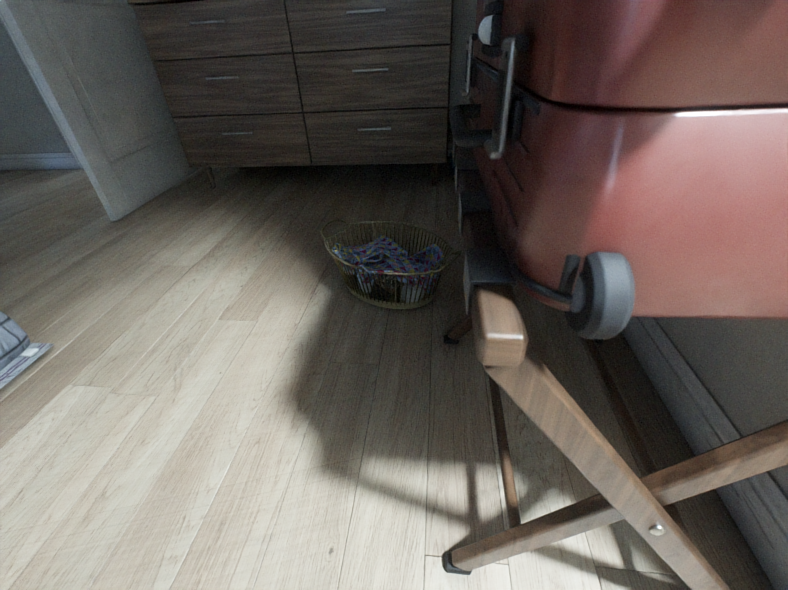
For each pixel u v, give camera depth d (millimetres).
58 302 1217
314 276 1268
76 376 935
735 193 184
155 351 997
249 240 1526
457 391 834
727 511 605
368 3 1493
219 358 961
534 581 542
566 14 176
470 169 507
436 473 682
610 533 588
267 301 1161
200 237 1574
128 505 663
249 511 644
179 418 813
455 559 539
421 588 543
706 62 155
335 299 1151
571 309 233
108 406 850
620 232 202
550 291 238
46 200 2080
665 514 365
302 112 1778
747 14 145
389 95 1677
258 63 1663
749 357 586
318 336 1012
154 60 1707
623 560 558
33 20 1373
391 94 1673
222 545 602
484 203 404
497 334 239
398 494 655
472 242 344
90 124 1609
